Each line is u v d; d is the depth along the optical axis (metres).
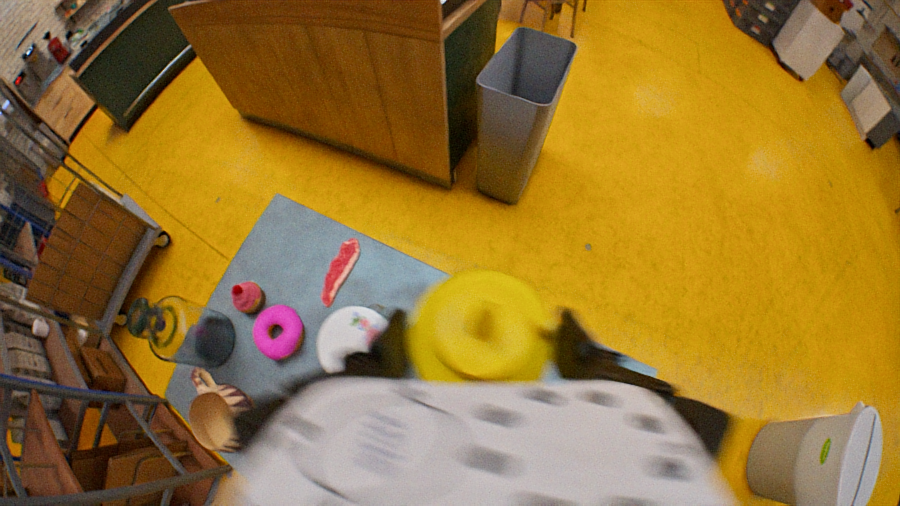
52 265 0.807
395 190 1.670
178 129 2.009
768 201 1.634
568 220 1.586
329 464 0.050
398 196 1.656
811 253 1.480
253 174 1.759
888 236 1.513
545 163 1.717
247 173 1.766
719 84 2.092
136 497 0.740
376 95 1.202
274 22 0.982
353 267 0.599
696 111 1.924
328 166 1.748
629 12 2.486
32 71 1.334
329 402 0.072
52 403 0.675
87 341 1.164
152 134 2.036
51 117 1.794
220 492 1.106
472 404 0.071
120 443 0.829
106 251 1.159
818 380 1.162
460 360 0.125
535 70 1.327
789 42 2.088
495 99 1.025
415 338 0.148
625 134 1.806
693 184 1.671
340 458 0.052
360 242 0.618
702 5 2.845
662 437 0.053
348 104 1.335
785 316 1.339
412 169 1.647
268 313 0.530
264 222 0.642
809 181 1.721
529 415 0.065
